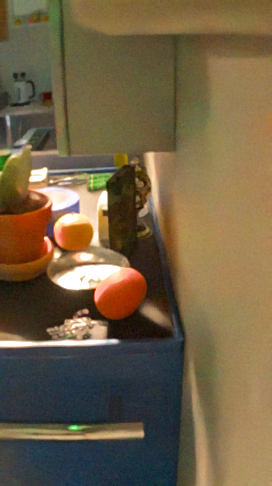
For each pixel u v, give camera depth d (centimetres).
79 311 53.3
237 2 8.3
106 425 46.4
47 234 74.4
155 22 8.7
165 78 45.9
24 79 357.5
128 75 45.5
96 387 50.7
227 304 27.9
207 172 32.6
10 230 57.3
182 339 48.5
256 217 21.0
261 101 18.9
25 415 52.5
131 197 65.9
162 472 59.1
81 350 48.2
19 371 49.2
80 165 119.0
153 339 48.5
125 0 8.2
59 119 47.2
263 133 19.0
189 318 45.4
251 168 21.3
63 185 99.5
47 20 336.9
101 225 71.1
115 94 46.4
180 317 53.2
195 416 42.8
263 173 19.5
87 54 44.3
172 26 8.9
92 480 59.3
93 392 51.1
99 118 47.4
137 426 46.3
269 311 19.4
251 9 8.4
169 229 61.8
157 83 46.1
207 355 35.5
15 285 61.2
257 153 20.2
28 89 379.5
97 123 47.6
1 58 365.3
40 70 372.9
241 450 24.2
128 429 46.2
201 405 38.9
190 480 46.9
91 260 64.6
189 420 47.3
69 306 56.4
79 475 58.7
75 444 55.3
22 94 355.8
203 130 33.1
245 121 21.7
